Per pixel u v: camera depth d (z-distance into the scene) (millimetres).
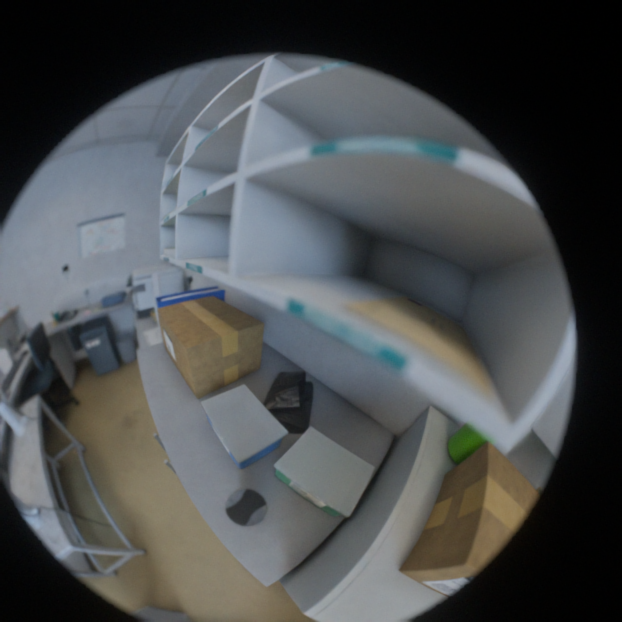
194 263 234
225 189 136
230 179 117
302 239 190
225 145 139
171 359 543
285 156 73
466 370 62
